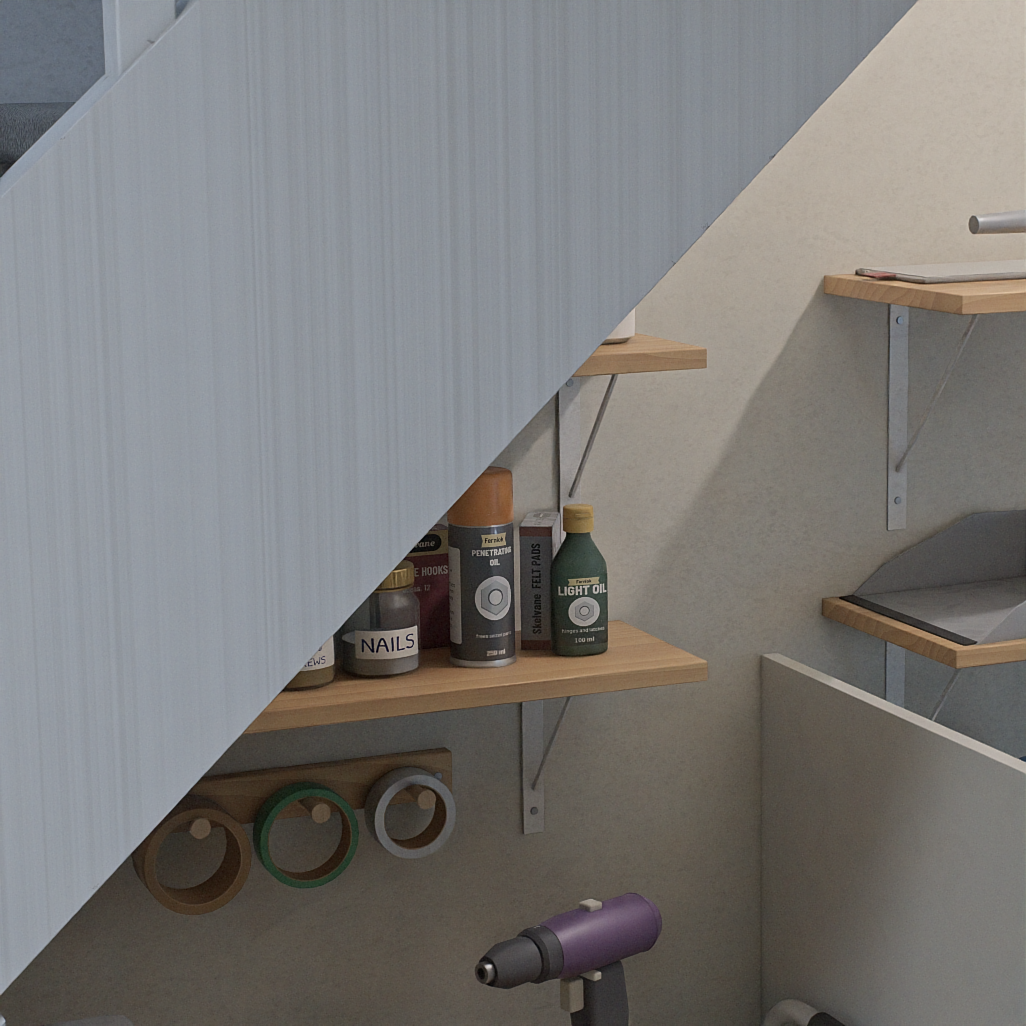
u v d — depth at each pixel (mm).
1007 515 2529
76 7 2122
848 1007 2360
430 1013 2398
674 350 2172
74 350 1295
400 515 1377
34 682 1314
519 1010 2433
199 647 1345
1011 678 2588
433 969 2392
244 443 1337
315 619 1368
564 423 2348
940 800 2174
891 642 2366
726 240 2387
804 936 2432
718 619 2448
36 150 1295
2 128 1928
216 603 1345
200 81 1297
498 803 2390
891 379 2475
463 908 2394
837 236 2431
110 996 2274
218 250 1315
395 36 1333
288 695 2134
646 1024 2489
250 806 2277
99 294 1295
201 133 1302
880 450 2487
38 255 1280
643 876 2462
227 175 1311
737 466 2429
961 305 2206
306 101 1320
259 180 1317
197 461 1329
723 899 2500
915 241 2464
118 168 1289
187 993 2302
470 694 2150
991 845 2103
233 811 2271
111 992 2274
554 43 1367
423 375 1369
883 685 2531
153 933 2280
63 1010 2259
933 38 2436
